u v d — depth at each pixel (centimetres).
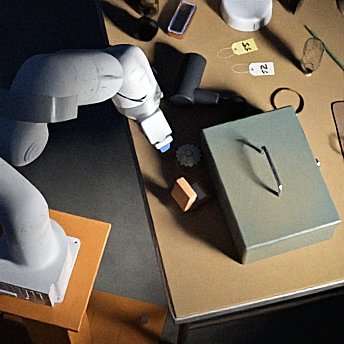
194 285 158.6
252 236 154.3
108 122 261.7
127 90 140.4
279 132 164.6
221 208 165.6
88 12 281.9
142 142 173.5
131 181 251.9
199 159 168.8
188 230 164.1
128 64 138.6
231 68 181.7
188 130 174.7
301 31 186.0
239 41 185.0
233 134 164.6
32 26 279.7
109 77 131.0
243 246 153.9
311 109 176.4
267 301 157.8
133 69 138.9
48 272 154.7
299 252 161.2
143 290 235.6
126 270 238.5
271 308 210.5
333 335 227.6
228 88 179.3
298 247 160.7
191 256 161.5
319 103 177.1
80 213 247.3
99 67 129.5
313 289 158.2
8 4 284.4
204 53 183.7
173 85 179.9
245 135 164.4
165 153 172.2
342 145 171.8
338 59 182.3
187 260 161.1
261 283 158.5
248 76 180.6
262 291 157.7
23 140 122.3
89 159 255.7
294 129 164.8
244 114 176.2
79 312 158.6
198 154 169.1
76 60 125.8
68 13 281.9
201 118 175.9
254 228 155.1
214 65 182.1
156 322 229.7
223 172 160.7
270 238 154.0
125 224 245.3
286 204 157.2
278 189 156.3
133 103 142.7
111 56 133.8
